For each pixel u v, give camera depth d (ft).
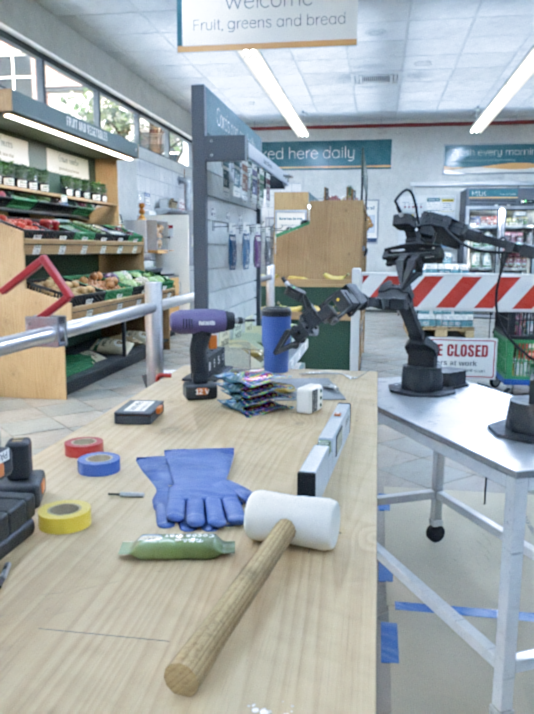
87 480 3.231
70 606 2.097
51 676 1.755
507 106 33.234
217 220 7.399
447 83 28.737
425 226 5.464
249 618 2.032
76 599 2.138
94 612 2.063
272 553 2.230
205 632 1.790
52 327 4.211
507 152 36.443
